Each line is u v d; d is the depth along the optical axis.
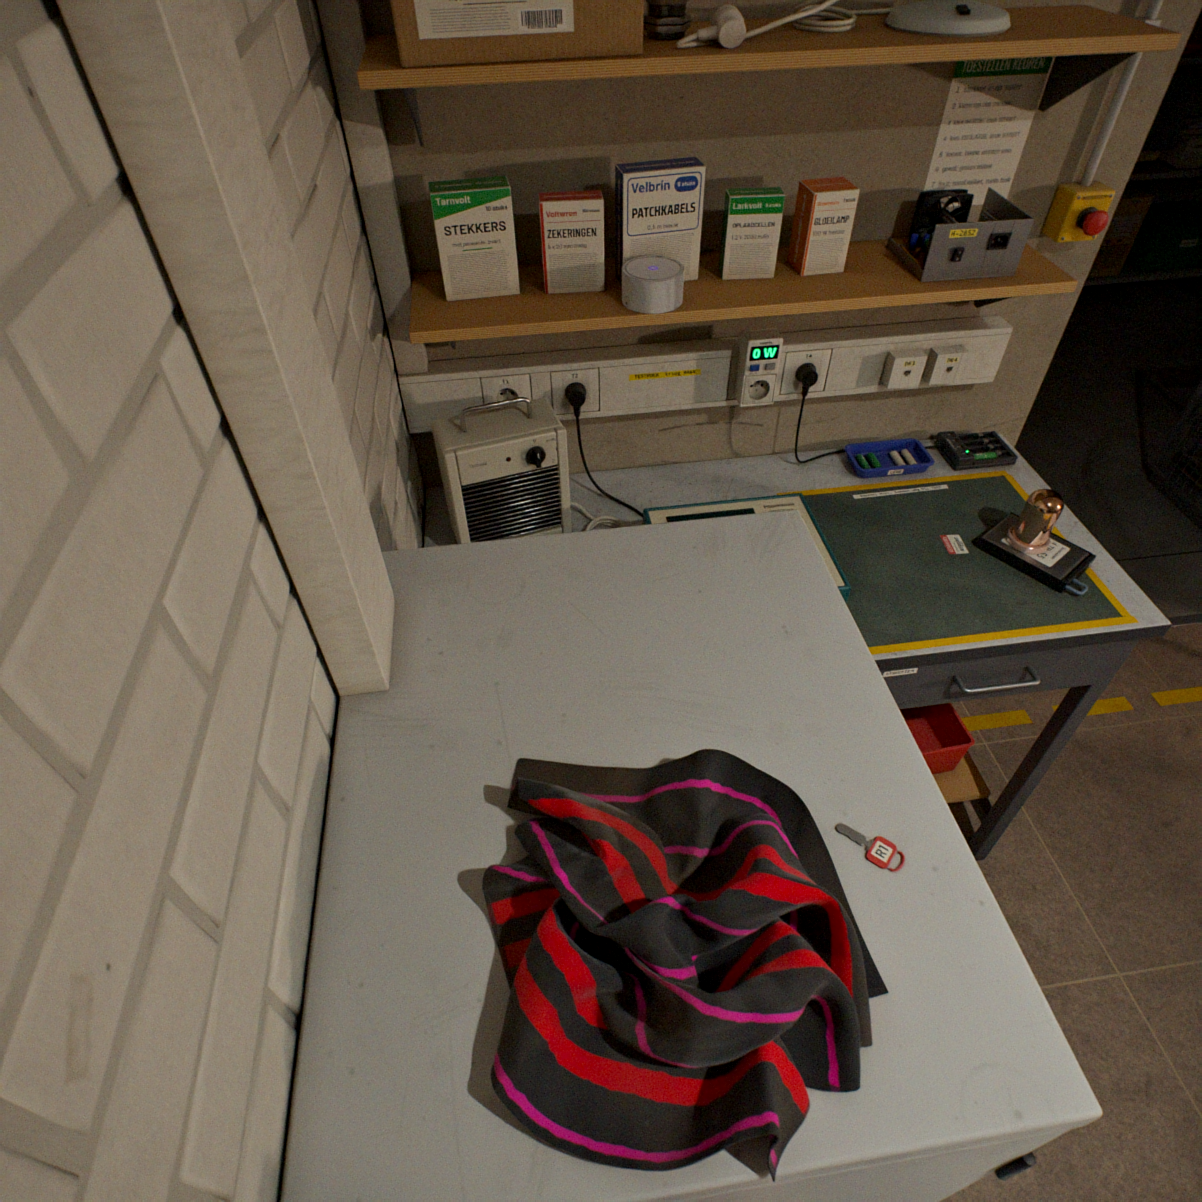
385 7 1.013
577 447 1.530
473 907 0.572
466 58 0.892
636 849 0.555
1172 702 2.196
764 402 1.400
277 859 0.524
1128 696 2.213
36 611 0.300
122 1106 0.318
